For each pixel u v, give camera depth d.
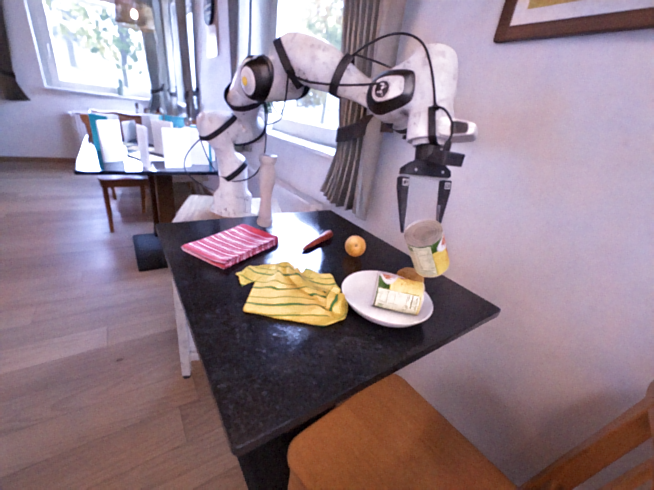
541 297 0.782
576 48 0.658
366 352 0.549
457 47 0.877
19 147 3.862
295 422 0.419
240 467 1.005
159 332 1.511
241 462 1.010
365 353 0.546
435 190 1.004
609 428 0.487
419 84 0.553
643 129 0.591
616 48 0.607
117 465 0.963
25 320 1.465
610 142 0.633
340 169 1.253
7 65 3.485
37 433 1.017
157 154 1.922
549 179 0.732
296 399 0.441
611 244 0.653
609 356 0.682
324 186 1.399
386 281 0.634
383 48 0.985
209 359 0.487
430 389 1.140
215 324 0.563
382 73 0.588
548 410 0.804
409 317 0.648
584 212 0.685
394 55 0.991
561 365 0.765
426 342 0.597
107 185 2.273
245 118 0.986
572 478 0.525
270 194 0.957
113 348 1.382
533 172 0.758
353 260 0.892
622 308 0.653
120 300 1.693
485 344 0.929
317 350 0.537
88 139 2.074
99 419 1.086
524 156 0.770
